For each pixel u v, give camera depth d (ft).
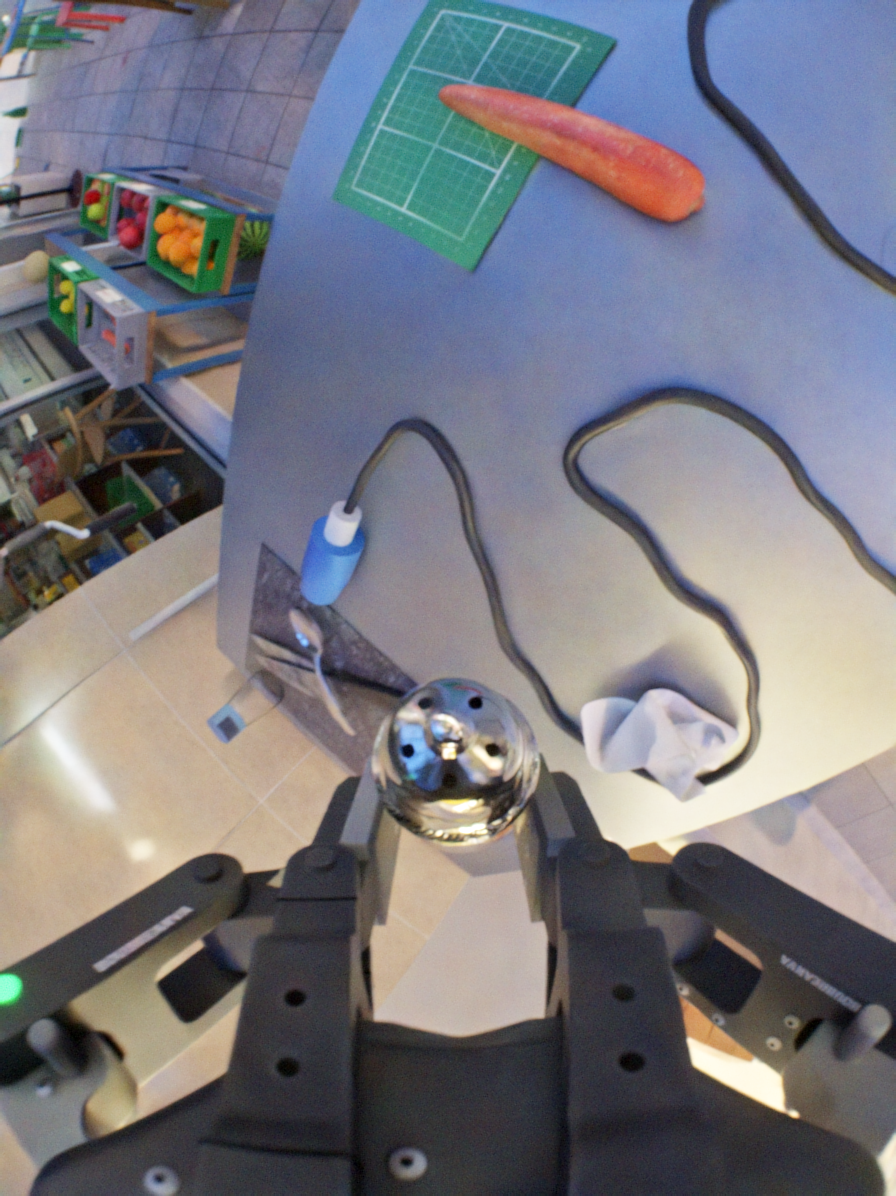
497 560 1.154
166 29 2.625
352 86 0.601
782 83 0.261
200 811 2.240
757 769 1.014
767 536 0.747
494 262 0.750
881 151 0.237
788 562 0.743
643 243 0.593
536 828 0.248
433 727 0.185
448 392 0.972
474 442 1.009
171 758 2.332
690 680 1.012
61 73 3.576
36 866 1.608
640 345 0.705
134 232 3.396
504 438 0.963
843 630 0.724
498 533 1.108
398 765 0.213
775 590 0.786
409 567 1.340
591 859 0.204
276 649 2.049
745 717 0.967
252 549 1.783
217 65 3.069
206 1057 1.421
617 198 0.564
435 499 1.157
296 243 0.929
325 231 0.874
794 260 0.464
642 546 0.887
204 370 4.454
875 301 0.411
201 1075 1.338
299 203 0.854
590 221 0.615
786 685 0.862
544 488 0.977
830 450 0.595
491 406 0.937
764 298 0.533
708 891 0.169
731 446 0.707
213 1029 1.542
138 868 1.899
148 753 2.283
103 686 2.358
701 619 0.920
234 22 2.479
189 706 2.556
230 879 0.197
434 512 1.181
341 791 0.320
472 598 1.270
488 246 0.736
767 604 0.810
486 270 0.768
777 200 0.418
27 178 5.092
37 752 1.945
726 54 0.275
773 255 0.481
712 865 0.181
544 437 0.912
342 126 0.680
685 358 0.672
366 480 1.162
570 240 0.655
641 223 0.572
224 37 2.693
